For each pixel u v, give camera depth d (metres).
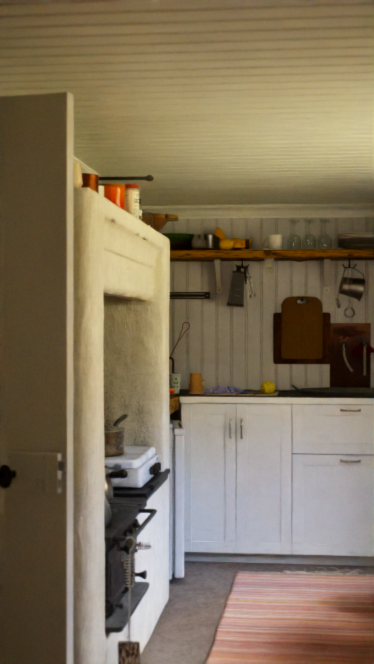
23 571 2.743
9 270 2.752
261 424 5.499
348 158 4.377
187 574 5.281
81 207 3.087
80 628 3.092
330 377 6.040
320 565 5.485
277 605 4.673
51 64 2.822
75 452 3.087
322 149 4.160
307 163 4.516
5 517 2.759
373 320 6.014
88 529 3.104
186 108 3.383
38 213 2.723
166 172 4.779
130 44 2.627
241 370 6.103
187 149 4.160
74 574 3.092
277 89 3.115
